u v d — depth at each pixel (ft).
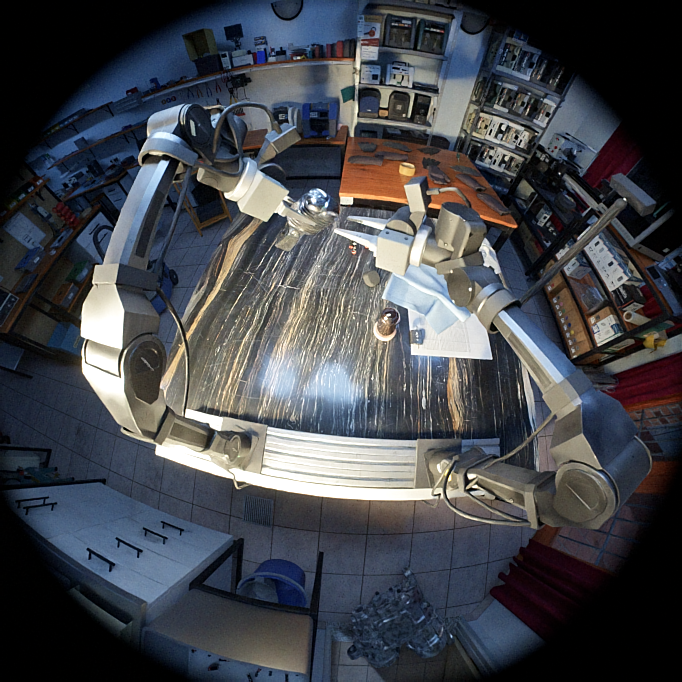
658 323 2.256
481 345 2.191
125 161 6.348
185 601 1.528
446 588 3.051
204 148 0.612
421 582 3.164
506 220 3.191
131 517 2.747
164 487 3.914
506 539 3.392
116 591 1.139
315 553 3.521
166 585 1.565
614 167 3.470
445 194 3.397
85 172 6.767
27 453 3.367
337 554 3.515
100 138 5.556
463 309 2.301
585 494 0.356
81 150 5.285
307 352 2.162
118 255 0.473
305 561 3.438
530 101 3.904
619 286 3.127
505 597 2.352
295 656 1.134
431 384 2.028
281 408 1.944
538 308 6.013
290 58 4.347
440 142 6.097
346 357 2.141
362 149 4.192
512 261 6.891
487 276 0.835
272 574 2.752
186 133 0.504
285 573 2.927
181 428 0.834
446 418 1.892
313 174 8.819
